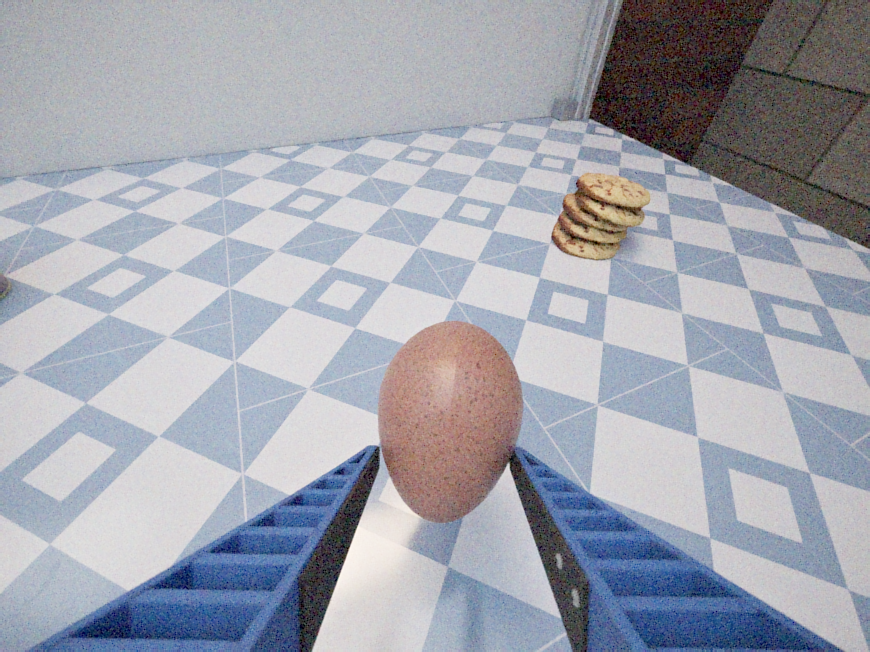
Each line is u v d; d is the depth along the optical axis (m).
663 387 0.314
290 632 0.067
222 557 0.075
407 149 0.666
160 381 0.299
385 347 0.334
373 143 0.681
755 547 0.230
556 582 0.087
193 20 0.506
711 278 0.425
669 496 0.250
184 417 0.278
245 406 0.286
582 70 0.777
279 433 0.271
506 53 0.705
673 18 0.860
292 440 0.268
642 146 0.721
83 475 0.245
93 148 0.552
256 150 0.638
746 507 0.246
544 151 0.684
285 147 0.652
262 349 0.327
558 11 0.692
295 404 0.289
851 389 0.319
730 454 0.273
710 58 0.988
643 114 1.014
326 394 0.296
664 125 1.074
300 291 0.383
